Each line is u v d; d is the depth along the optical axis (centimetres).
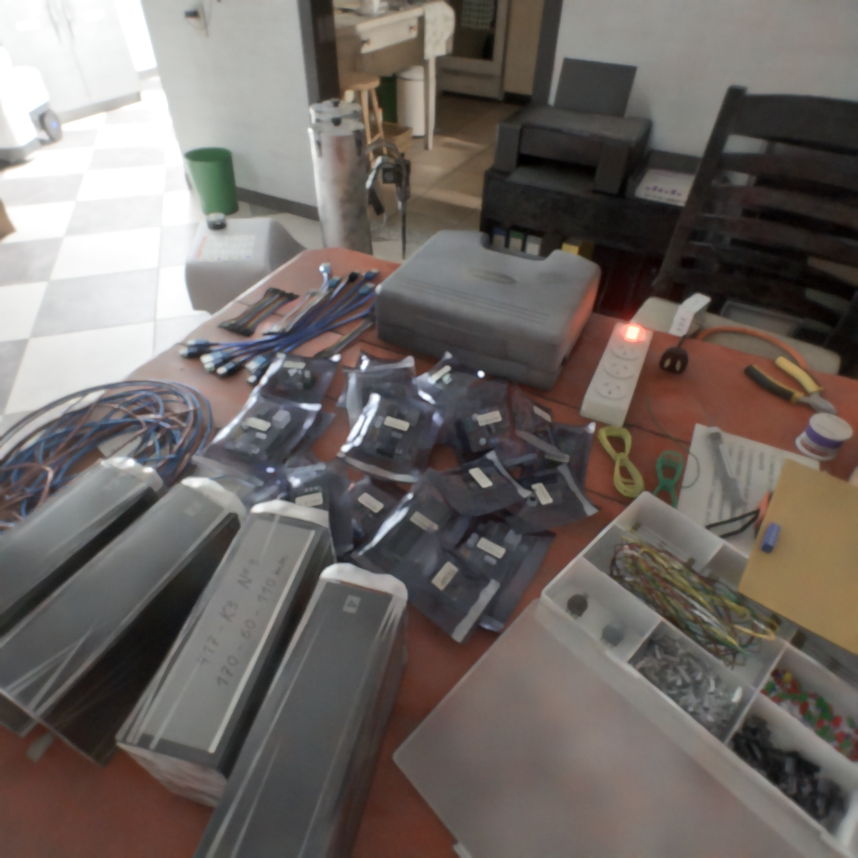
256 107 256.9
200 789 35.6
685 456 64.4
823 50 157.8
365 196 168.4
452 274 76.6
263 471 61.5
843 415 70.0
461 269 77.7
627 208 170.7
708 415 69.5
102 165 330.0
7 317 213.6
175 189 306.1
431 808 39.2
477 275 76.5
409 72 352.0
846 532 51.7
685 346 80.1
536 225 187.7
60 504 43.5
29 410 176.5
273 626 37.0
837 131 111.3
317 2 219.7
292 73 238.1
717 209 194.5
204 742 31.8
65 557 40.1
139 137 367.5
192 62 258.2
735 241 145.0
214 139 279.9
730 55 167.8
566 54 187.3
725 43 166.7
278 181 277.2
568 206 178.7
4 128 311.2
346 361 76.1
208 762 31.2
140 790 39.7
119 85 404.4
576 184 168.5
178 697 33.6
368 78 304.7
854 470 62.4
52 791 39.5
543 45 188.5
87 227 270.5
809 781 39.3
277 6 223.4
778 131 116.2
